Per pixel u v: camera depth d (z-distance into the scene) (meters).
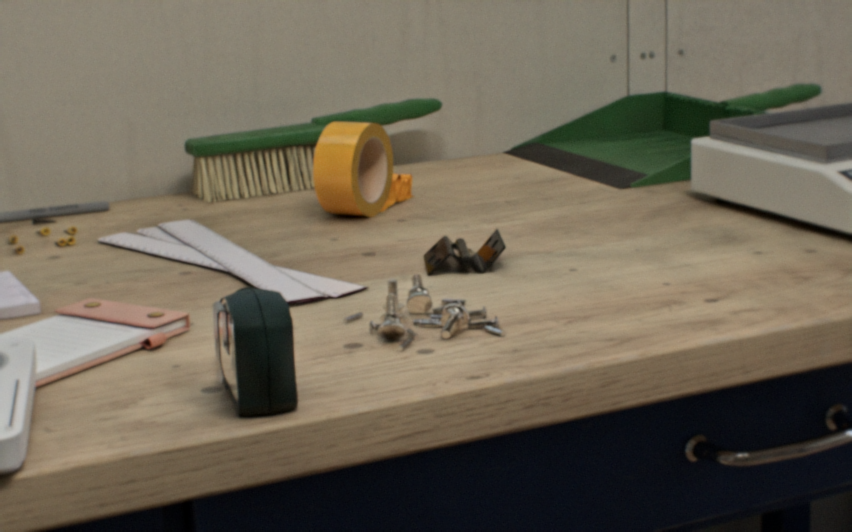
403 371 1.055
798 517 1.989
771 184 1.417
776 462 1.222
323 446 0.984
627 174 1.626
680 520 1.193
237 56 1.645
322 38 1.682
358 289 1.244
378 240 1.412
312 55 1.681
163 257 1.378
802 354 1.137
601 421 1.142
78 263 1.368
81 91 1.582
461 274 1.290
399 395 1.009
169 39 1.610
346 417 0.987
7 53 1.543
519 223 1.456
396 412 1.002
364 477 1.066
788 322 1.132
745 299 1.192
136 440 0.947
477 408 1.027
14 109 1.557
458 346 1.104
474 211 1.511
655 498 1.178
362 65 1.708
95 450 0.934
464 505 1.106
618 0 1.830
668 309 1.174
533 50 1.795
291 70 1.674
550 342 1.106
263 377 0.965
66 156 1.590
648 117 1.869
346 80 1.704
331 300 1.228
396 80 1.729
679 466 1.182
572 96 1.830
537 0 1.784
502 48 1.778
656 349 1.083
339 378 1.046
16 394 0.948
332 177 1.467
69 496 0.919
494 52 1.774
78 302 1.199
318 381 1.041
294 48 1.671
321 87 1.693
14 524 0.908
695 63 1.895
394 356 1.087
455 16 1.744
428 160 1.767
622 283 1.247
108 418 0.986
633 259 1.317
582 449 1.140
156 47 1.606
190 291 1.268
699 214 1.467
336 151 1.466
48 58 1.561
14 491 0.904
